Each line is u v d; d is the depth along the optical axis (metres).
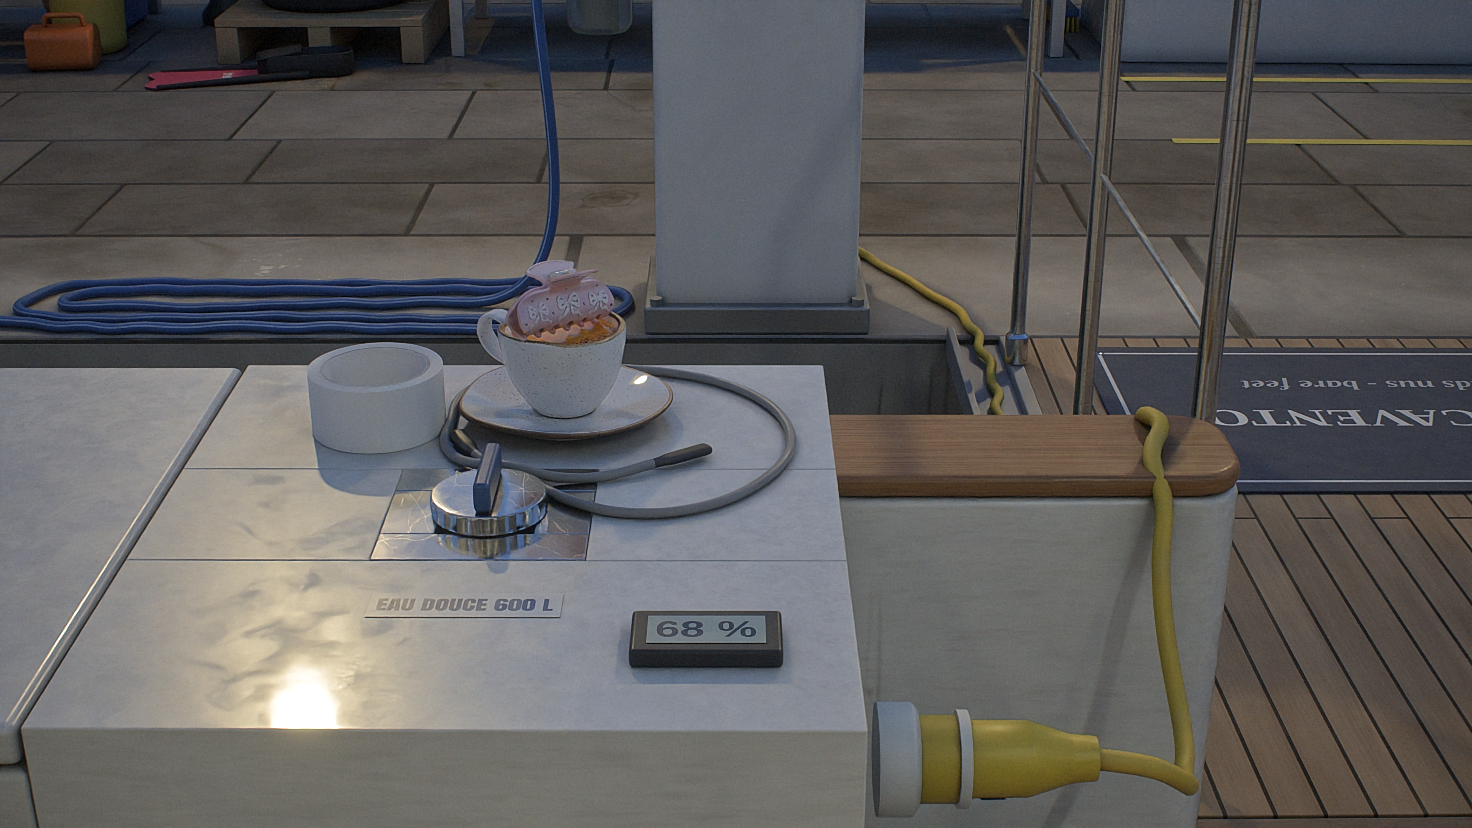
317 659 1.094
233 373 1.505
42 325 3.155
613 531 1.247
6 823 1.050
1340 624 2.251
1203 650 1.659
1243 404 2.864
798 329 3.144
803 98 3.006
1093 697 1.671
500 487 1.273
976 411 2.800
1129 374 2.975
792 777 1.038
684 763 1.034
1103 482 1.587
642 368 1.497
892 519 1.600
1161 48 5.032
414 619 1.138
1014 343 2.996
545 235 3.217
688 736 1.027
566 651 1.103
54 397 1.457
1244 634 2.230
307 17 4.997
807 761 1.034
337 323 3.149
